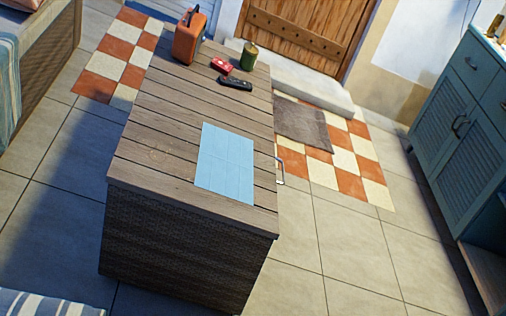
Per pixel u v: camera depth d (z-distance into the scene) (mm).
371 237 2095
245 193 1289
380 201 2348
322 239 1943
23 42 1475
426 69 2954
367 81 3012
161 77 1553
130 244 1270
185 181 1224
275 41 2954
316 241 1918
